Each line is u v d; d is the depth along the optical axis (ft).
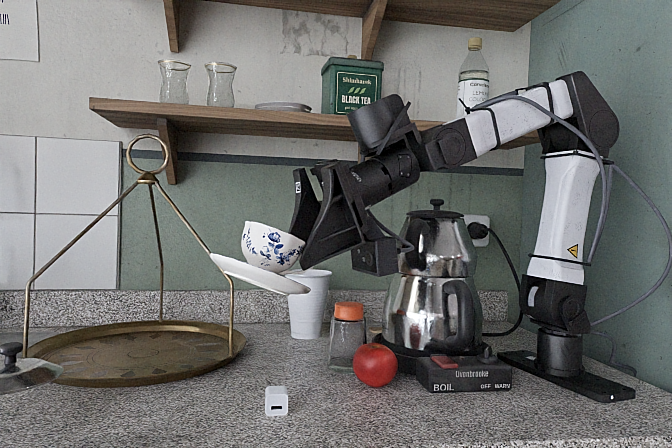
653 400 2.247
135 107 2.721
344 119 2.929
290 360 2.617
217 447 1.661
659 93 2.604
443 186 3.711
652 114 2.641
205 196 3.404
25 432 1.750
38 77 3.202
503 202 3.801
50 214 3.220
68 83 3.233
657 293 2.578
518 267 3.839
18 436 1.721
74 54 3.235
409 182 2.112
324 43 3.521
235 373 2.391
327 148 3.546
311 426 1.837
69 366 2.423
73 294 3.212
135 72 3.303
